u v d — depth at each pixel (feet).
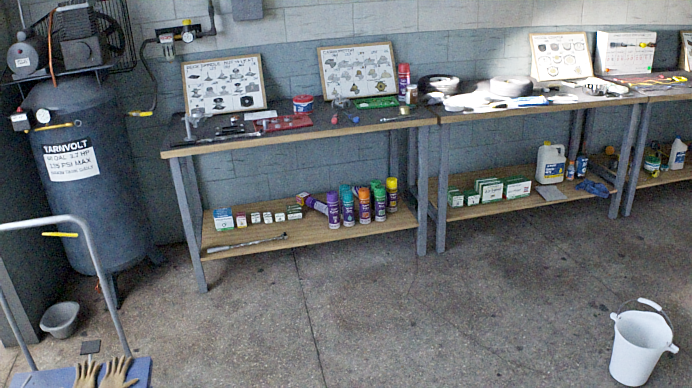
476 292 8.701
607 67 10.766
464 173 11.411
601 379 6.690
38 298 8.092
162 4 8.535
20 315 7.471
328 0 9.210
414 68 10.200
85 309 8.619
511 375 6.928
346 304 8.589
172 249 10.403
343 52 9.580
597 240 9.956
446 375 7.021
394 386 6.893
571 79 10.536
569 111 11.541
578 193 10.276
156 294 9.004
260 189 10.577
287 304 8.650
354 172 10.921
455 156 11.340
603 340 7.389
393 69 9.754
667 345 6.079
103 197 7.942
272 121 8.447
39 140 7.295
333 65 9.533
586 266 9.176
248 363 7.398
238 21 8.996
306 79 9.783
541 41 10.404
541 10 10.260
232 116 8.851
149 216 10.240
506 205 9.956
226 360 7.463
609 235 10.097
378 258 9.812
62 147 7.334
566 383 6.696
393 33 9.777
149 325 8.221
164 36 8.457
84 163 7.566
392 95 9.734
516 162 11.811
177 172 7.921
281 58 9.488
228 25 8.985
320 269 9.562
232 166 10.207
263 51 9.349
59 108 7.083
